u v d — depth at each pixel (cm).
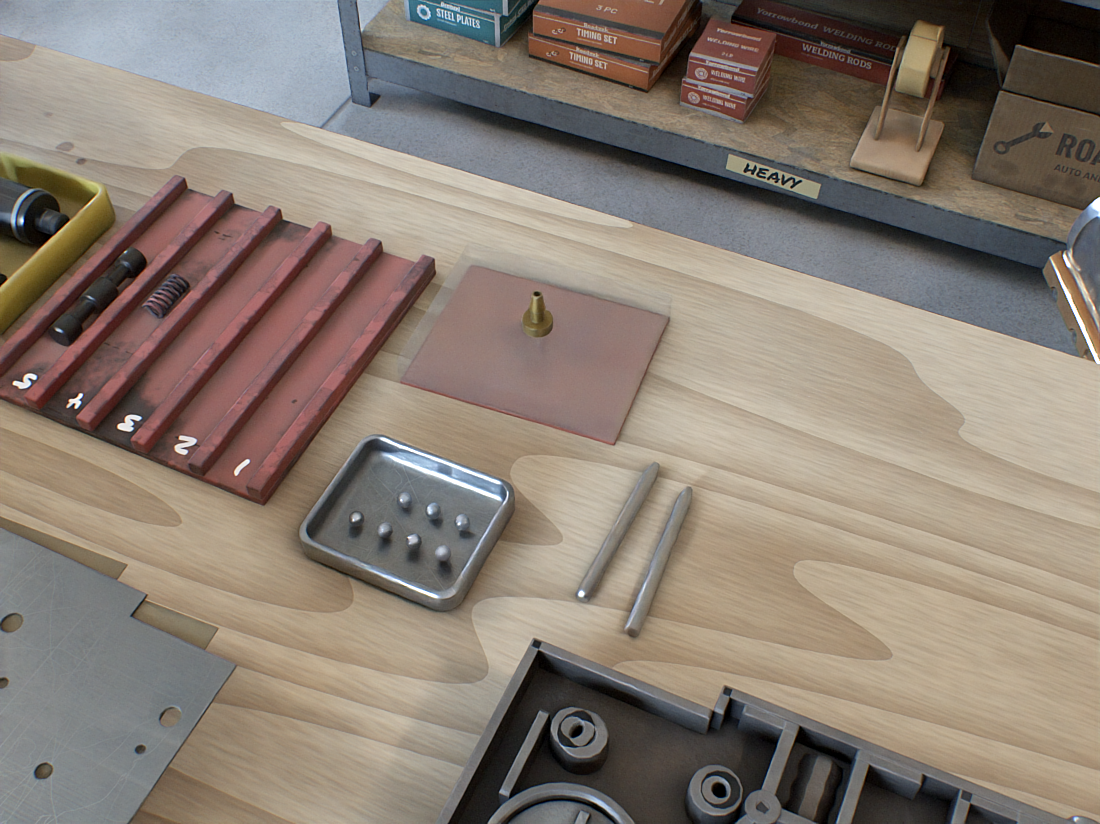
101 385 53.0
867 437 51.7
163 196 60.1
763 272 58.2
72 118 65.9
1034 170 177.6
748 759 39.2
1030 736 43.0
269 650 45.2
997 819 37.0
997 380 53.8
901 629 45.8
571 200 198.2
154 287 56.8
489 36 204.5
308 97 216.2
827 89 198.0
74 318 54.2
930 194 181.2
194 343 54.7
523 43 206.2
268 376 52.5
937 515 49.1
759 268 58.4
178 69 221.8
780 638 45.5
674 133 190.2
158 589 46.9
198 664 40.4
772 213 196.3
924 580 47.2
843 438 51.7
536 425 52.1
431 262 57.1
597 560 47.1
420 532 48.3
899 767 37.7
